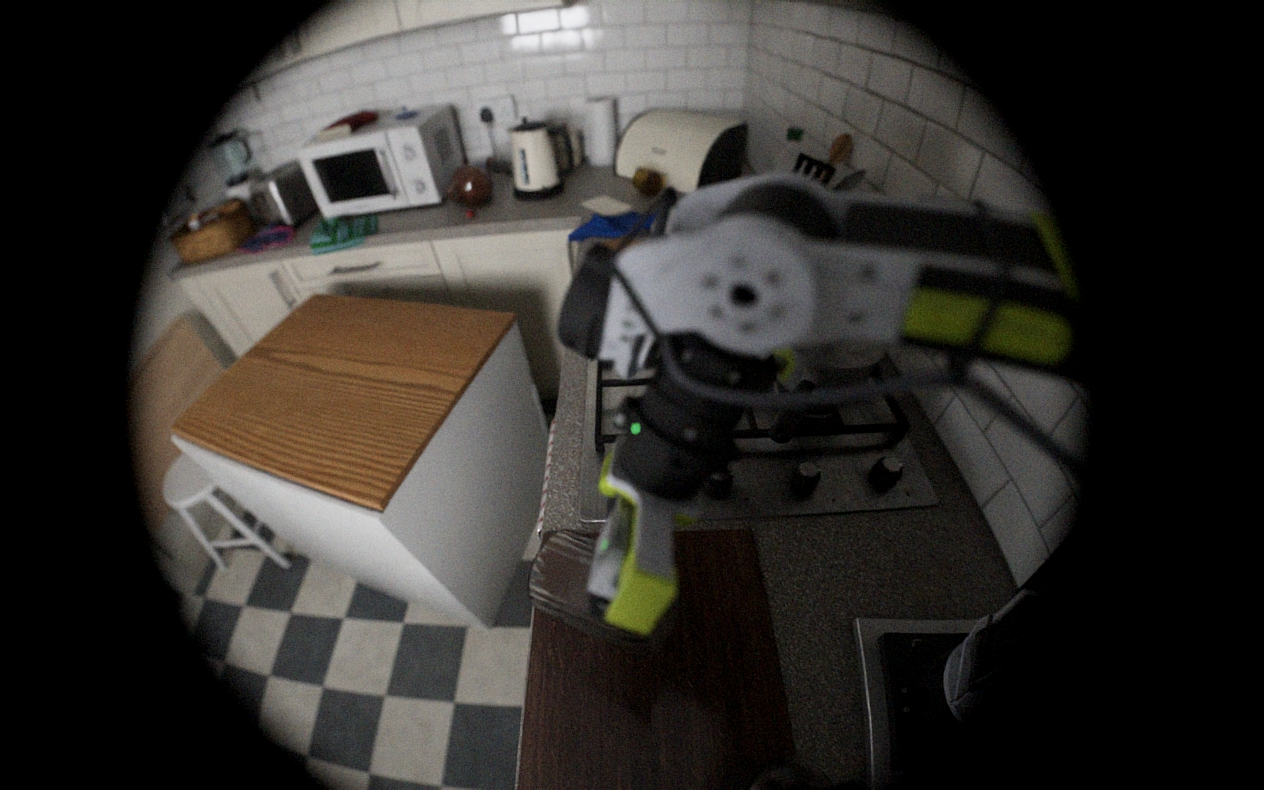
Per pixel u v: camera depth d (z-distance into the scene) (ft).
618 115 5.185
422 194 4.563
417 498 2.828
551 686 1.415
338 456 2.746
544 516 1.901
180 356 4.550
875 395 0.500
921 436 2.060
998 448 1.633
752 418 2.058
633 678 1.420
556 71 4.807
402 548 2.785
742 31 4.447
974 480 1.782
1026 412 1.480
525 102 5.061
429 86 4.873
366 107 4.999
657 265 0.564
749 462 2.010
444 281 4.831
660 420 0.753
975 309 0.398
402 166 4.329
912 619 1.469
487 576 4.037
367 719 3.678
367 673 3.991
